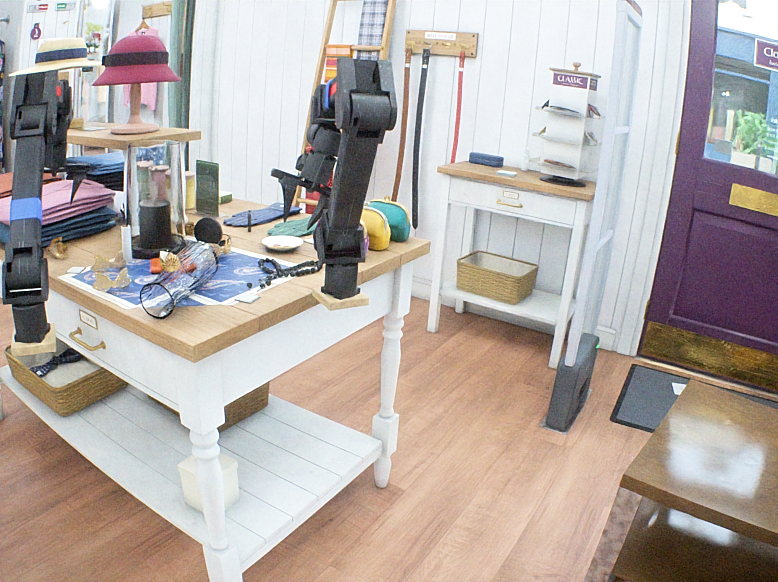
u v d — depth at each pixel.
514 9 2.642
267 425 1.736
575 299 2.844
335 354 2.627
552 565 1.511
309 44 3.261
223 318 1.007
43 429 1.819
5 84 2.863
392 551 1.541
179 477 1.455
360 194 1.006
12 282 0.781
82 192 1.372
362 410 2.218
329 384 2.377
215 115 3.771
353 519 1.652
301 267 1.272
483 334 2.951
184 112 3.680
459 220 3.111
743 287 2.468
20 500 1.450
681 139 2.439
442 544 1.581
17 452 1.661
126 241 1.213
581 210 2.398
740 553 1.299
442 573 1.473
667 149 2.469
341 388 2.356
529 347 2.848
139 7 3.852
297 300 1.118
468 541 1.598
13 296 0.799
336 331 1.358
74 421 1.603
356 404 2.254
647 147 2.530
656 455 1.282
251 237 1.471
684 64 2.325
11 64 2.777
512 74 2.748
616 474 1.922
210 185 1.615
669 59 2.341
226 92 3.670
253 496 1.429
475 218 3.028
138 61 1.308
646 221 2.610
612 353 2.845
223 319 1.003
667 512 1.489
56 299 1.192
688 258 2.579
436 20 2.852
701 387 1.608
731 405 1.510
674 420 1.431
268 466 1.553
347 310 1.378
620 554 1.338
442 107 2.978
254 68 3.505
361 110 0.879
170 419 1.700
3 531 1.301
